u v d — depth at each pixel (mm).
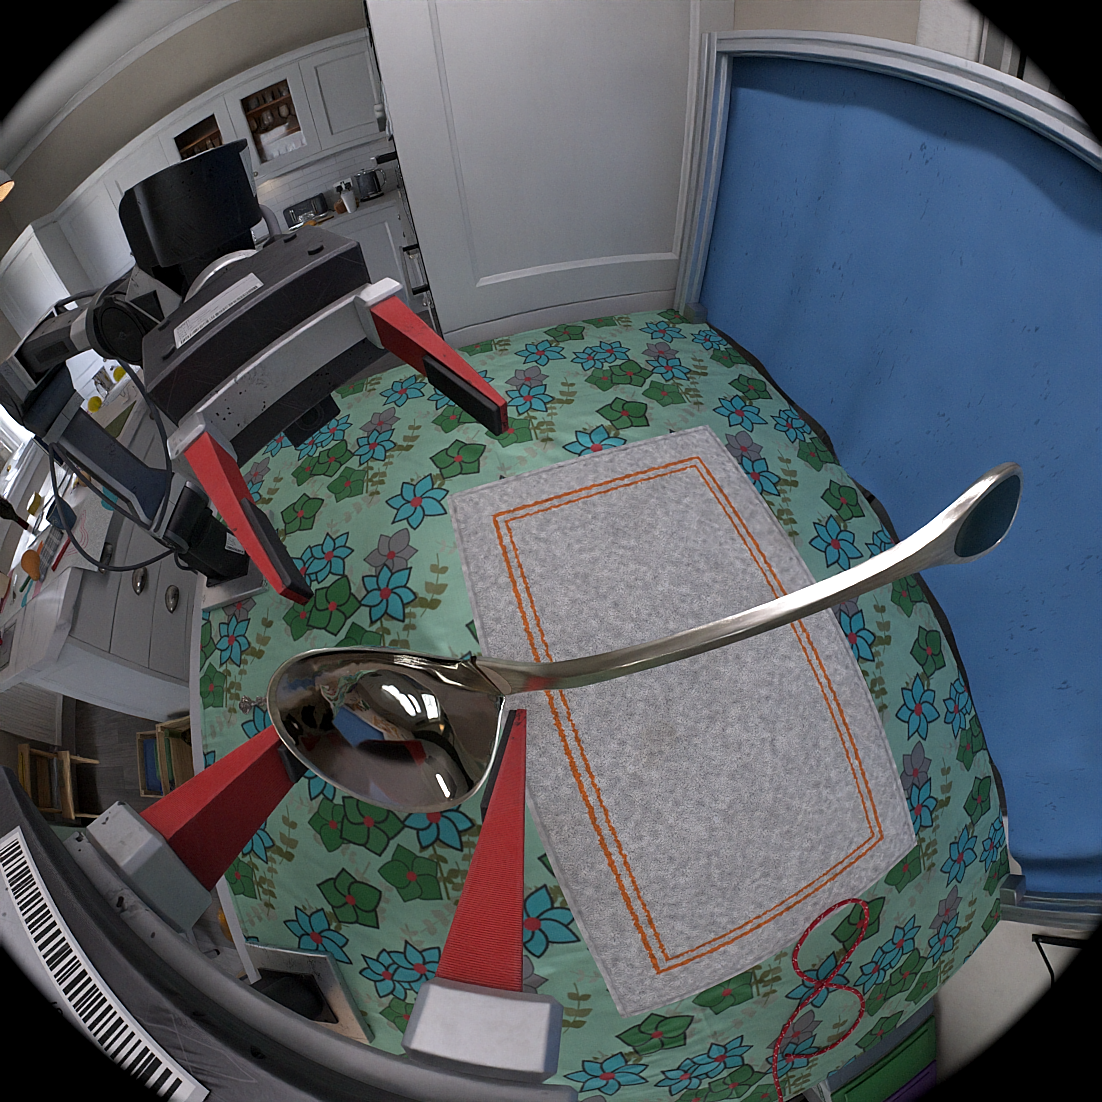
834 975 144
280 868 264
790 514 464
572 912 252
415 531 485
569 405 587
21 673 294
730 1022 146
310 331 104
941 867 181
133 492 280
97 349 112
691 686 364
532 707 365
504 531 472
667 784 315
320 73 872
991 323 185
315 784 325
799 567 420
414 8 159
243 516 76
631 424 559
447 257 562
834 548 432
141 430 776
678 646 65
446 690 93
